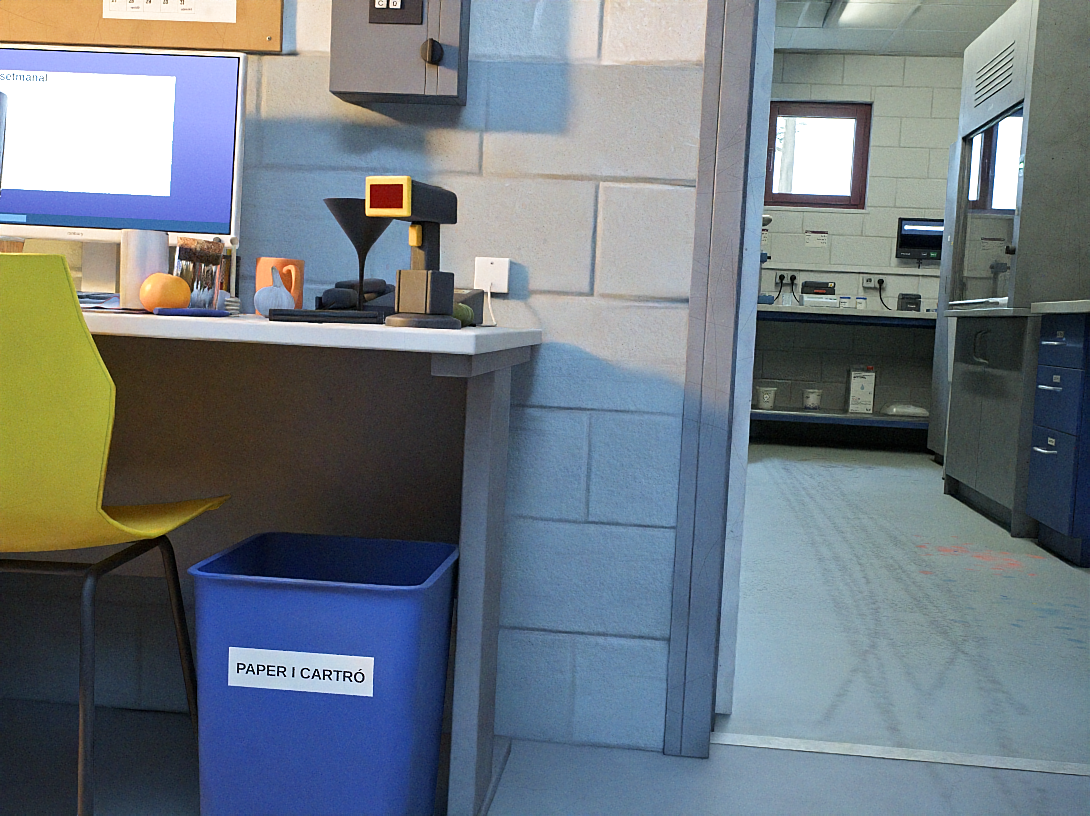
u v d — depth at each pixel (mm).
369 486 1908
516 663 2208
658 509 2163
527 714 2213
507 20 2129
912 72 8241
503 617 2204
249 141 2189
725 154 2097
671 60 2108
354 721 1554
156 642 2271
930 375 8368
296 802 1574
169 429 1933
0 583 2293
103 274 2130
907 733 2371
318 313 1524
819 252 8382
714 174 2102
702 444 2136
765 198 8463
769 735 2316
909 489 6063
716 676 2309
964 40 7754
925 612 3405
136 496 1946
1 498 1408
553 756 2148
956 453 5738
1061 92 4637
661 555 2169
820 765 2172
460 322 1631
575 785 2021
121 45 2186
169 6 2168
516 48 2131
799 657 2873
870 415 7893
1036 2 4652
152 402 1933
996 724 2456
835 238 8365
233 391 1919
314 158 2179
